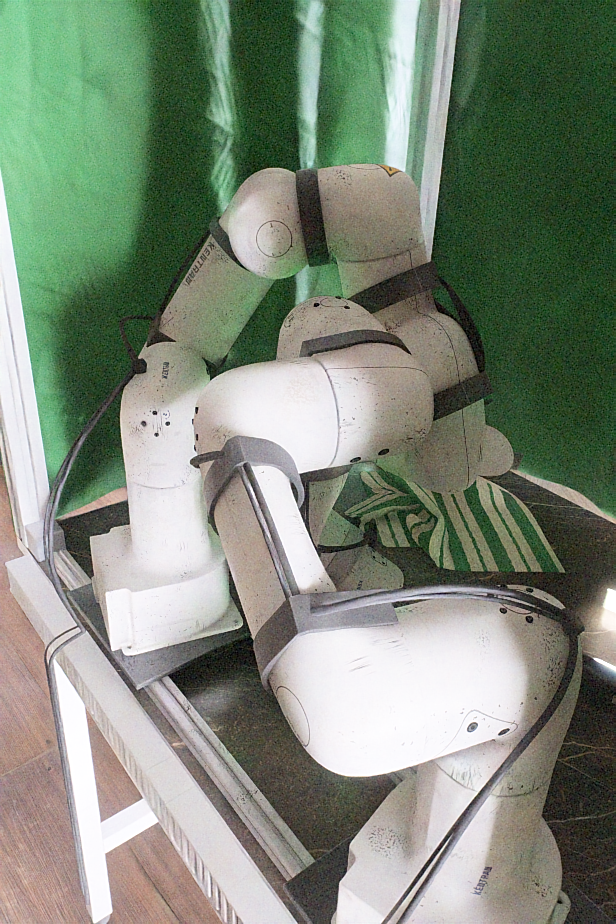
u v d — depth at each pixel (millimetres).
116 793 1603
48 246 886
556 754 430
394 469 718
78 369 975
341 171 612
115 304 984
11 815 1553
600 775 686
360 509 1062
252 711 736
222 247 735
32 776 1636
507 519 1062
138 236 960
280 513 416
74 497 1041
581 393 1086
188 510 743
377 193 603
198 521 760
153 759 687
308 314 572
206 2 882
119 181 920
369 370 506
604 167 960
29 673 1907
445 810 452
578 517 1078
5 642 2004
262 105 991
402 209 611
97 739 1726
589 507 1216
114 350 1011
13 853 1481
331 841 618
